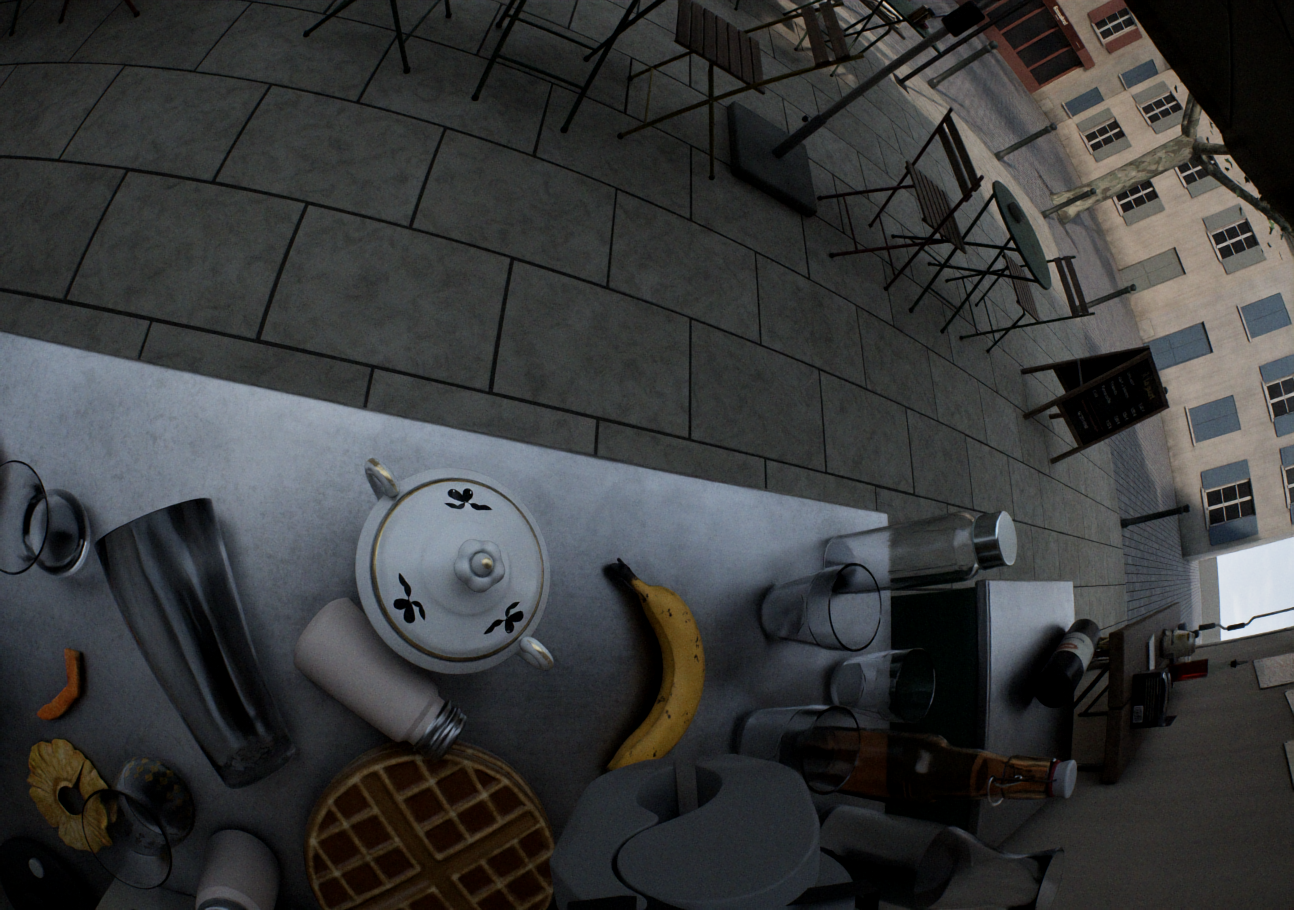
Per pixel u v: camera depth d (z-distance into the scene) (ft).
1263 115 2.973
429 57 4.730
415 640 0.863
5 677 0.484
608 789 0.485
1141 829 1.589
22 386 0.637
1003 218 6.978
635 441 5.167
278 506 1.022
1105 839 1.653
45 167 2.118
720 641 1.596
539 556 1.031
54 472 0.684
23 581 0.582
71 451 0.722
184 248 3.096
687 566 1.591
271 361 3.464
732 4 8.719
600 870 0.325
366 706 0.884
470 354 4.438
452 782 0.992
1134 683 2.614
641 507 1.551
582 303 5.177
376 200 4.175
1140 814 1.750
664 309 5.735
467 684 1.176
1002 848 1.945
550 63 5.667
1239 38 2.702
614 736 1.344
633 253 5.668
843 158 9.067
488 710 1.186
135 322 2.794
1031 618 2.332
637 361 5.382
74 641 0.647
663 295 5.762
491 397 4.469
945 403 8.855
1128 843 1.516
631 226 5.743
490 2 5.361
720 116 7.233
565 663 1.323
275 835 0.815
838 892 0.310
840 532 1.998
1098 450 16.000
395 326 4.107
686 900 0.282
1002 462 9.895
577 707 1.311
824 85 9.724
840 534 1.996
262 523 0.993
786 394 6.483
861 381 7.453
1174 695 3.944
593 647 1.376
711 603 1.609
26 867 0.312
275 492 1.024
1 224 1.830
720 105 7.322
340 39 4.127
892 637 2.468
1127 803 1.948
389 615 0.851
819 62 4.701
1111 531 15.383
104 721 0.646
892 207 9.681
